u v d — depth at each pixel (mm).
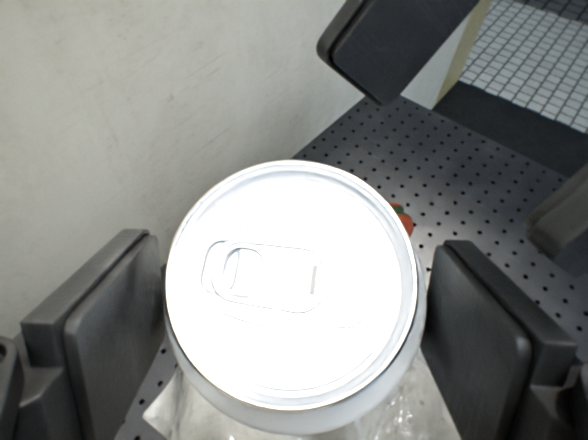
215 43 534
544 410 55
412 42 104
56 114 409
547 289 511
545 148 1735
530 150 1727
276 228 89
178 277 87
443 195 599
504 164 639
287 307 81
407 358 87
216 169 697
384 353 79
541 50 2181
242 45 579
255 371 79
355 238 87
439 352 88
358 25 93
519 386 60
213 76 565
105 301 68
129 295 79
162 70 487
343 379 79
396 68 108
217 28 522
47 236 482
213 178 704
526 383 59
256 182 94
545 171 628
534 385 58
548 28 2311
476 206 587
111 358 71
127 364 79
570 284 515
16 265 469
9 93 362
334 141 664
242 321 83
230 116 647
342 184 91
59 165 443
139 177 555
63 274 538
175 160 596
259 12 570
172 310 80
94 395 66
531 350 58
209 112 600
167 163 586
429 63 1416
